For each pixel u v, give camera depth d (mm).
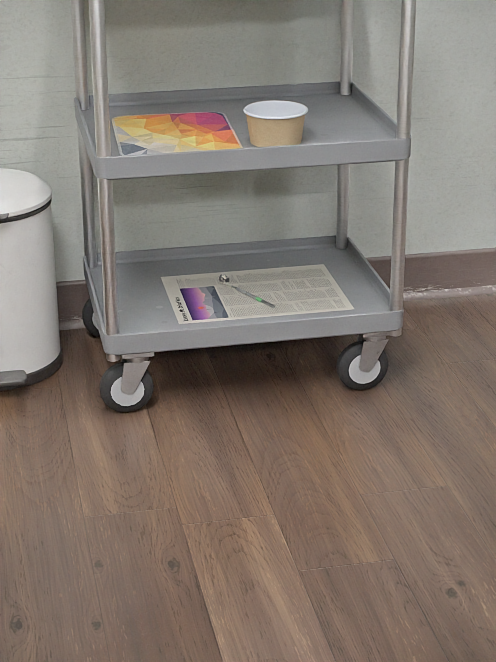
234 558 2178
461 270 3112
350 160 2473
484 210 3075
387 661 1944
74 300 2959
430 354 2848
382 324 2617
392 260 2580
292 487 2372
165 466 2438
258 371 2780
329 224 3016
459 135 2993
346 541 2220
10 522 2275
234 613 2047
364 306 2690
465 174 3032
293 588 2104
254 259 2916
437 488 2367
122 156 2389
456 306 3070
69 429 2563
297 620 2031
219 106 2760
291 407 2638
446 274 3109
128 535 2239
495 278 3137
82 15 2671
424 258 3082
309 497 2342
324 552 2192
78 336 2935
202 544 2214
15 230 2593
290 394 2687
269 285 2787
